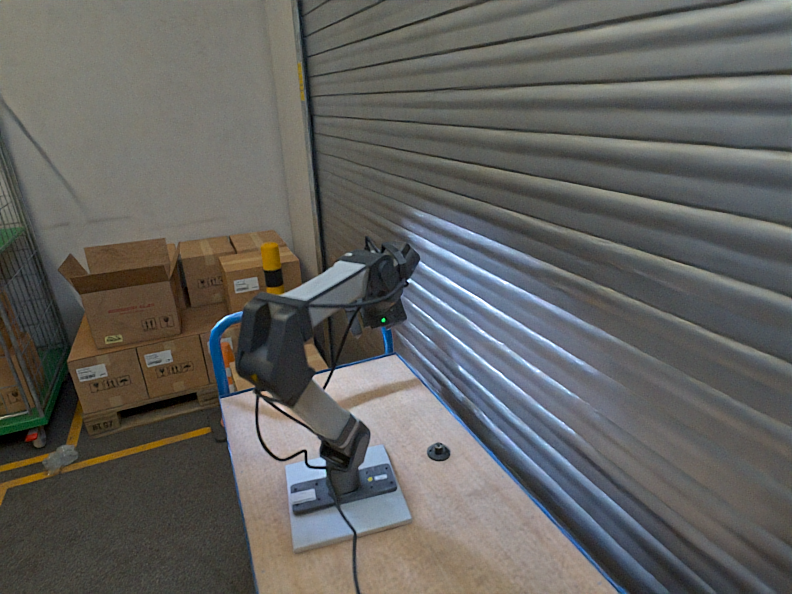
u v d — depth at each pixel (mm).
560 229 853
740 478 632
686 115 608
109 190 2798
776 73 514
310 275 3037
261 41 2861
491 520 865
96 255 2480
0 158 2512
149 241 2561
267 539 843
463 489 935
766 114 528
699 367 656
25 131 2548
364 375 1329
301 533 837
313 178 2231
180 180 2934
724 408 634
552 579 757
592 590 739
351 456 864
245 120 2971
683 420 694
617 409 807
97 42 2547
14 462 2281
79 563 1766
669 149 636
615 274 757
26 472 2216
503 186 976
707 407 656
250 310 687
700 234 619
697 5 572
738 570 659
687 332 662
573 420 914
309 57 2030
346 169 1850
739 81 547
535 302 952
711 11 559
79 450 2346
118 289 2289
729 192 577
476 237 1105
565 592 737
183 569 1730
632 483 808
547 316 926
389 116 1407
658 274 687
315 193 2259
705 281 625
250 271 2506
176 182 2929
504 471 976
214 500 2025
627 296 751
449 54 1070
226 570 1721
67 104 2583
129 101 2692
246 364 691
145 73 2679
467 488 937
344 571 781
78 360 2279
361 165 1706
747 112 545
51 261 2798
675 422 710
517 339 1034
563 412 936
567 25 752
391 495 910
